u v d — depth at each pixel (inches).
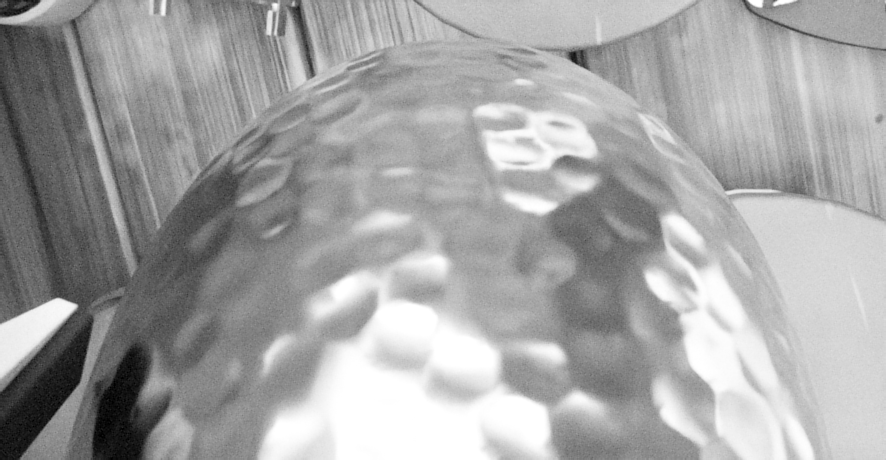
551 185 3.37
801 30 10.04
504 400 2.68
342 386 2.72
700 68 10.86
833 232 7.77
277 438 2.67
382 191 3.31
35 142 14.19
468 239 3.11
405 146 3.51
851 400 7.88
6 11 12.84
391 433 2.62
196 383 2.95
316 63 12.42
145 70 13.29
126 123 13.58
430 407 2.65
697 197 3.80
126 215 14.19
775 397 3.22
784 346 3.58
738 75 10.74
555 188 3.36
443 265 3.01
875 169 10.48
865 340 7.78
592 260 3.12
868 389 7.82
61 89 13.84
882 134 10.39
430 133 3.55
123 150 13.69
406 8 11.86
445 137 3.53
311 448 2.63
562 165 3.48
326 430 2.64
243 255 3.28
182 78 13.13
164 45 13.11
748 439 2.97
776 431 3.10
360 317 2.90
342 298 2.97
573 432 2.66
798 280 7.88
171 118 13.32
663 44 10.94
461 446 2.57
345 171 3.44
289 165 3.60
